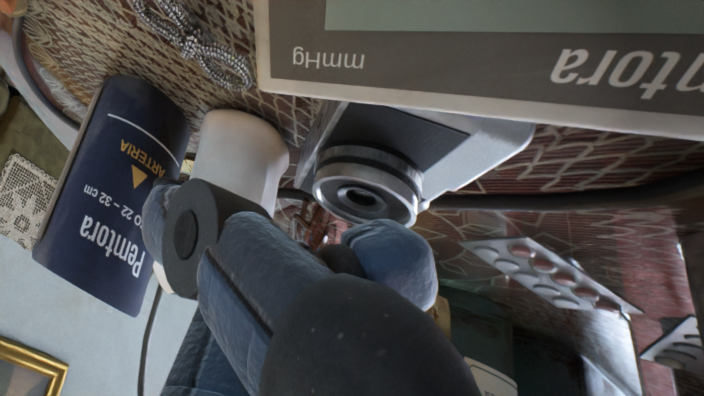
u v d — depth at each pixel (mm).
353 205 175
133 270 232
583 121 79
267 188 220
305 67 107
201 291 52
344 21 93
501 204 184
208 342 61
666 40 65
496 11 75
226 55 177
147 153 250
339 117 153
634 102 72
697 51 64
